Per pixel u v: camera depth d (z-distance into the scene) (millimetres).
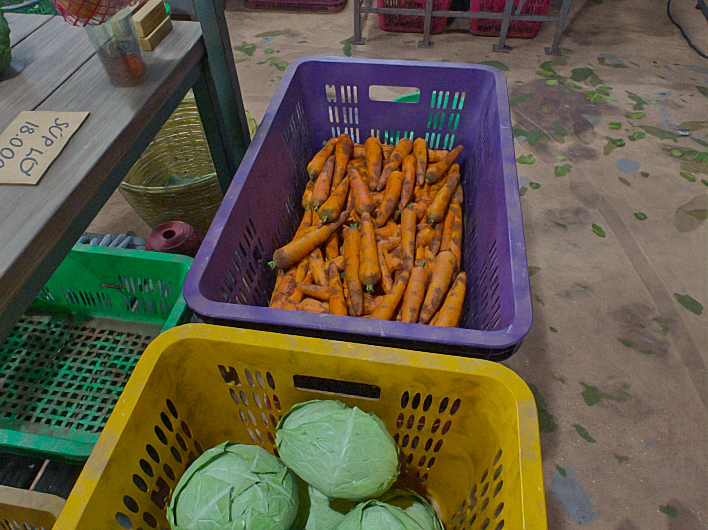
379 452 554
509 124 902
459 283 843
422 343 626
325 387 845
